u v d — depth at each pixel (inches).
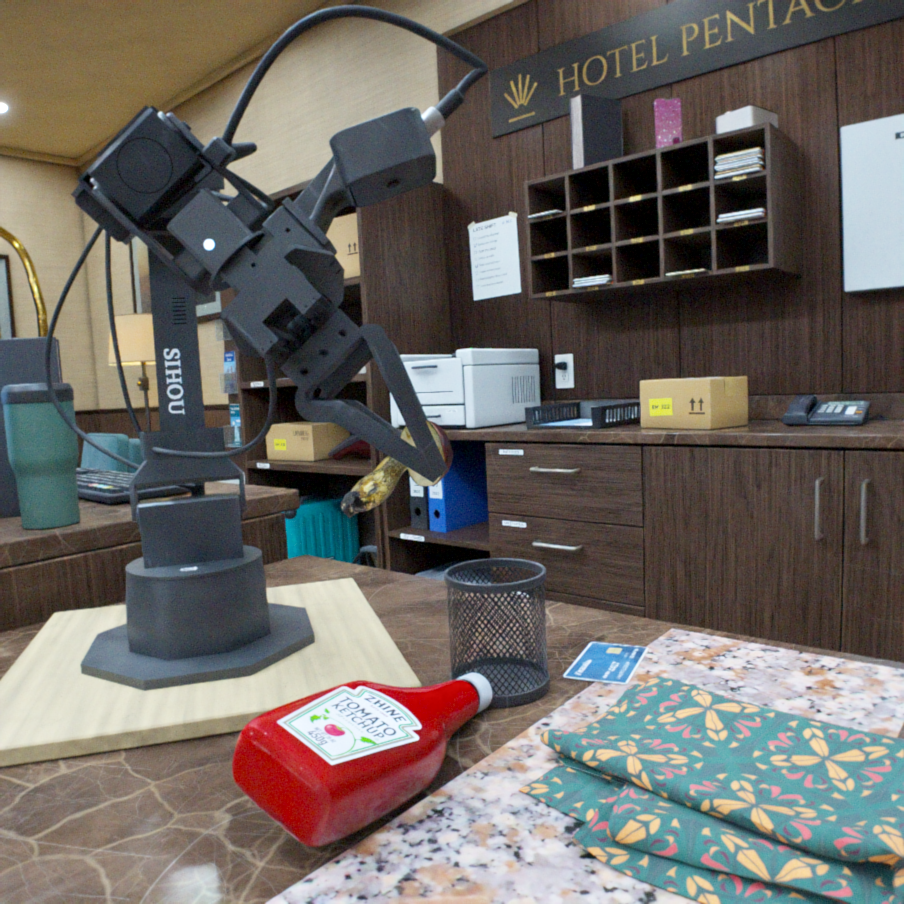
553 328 98.79
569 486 79.12
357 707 16.86
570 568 80.24
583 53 90.51
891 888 12.12
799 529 63.67
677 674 23.11
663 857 13.97
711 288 83.95
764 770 15.94
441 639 27.65
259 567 26.16
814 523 62.76
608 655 24.97
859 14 69.85
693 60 81.57
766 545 65.77
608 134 85.62
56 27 120.69
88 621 29.77
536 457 81.55
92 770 18.68
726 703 18.77
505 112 99.31
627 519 74.92
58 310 26.76
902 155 66.68
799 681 21.94
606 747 17.27
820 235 75.48
